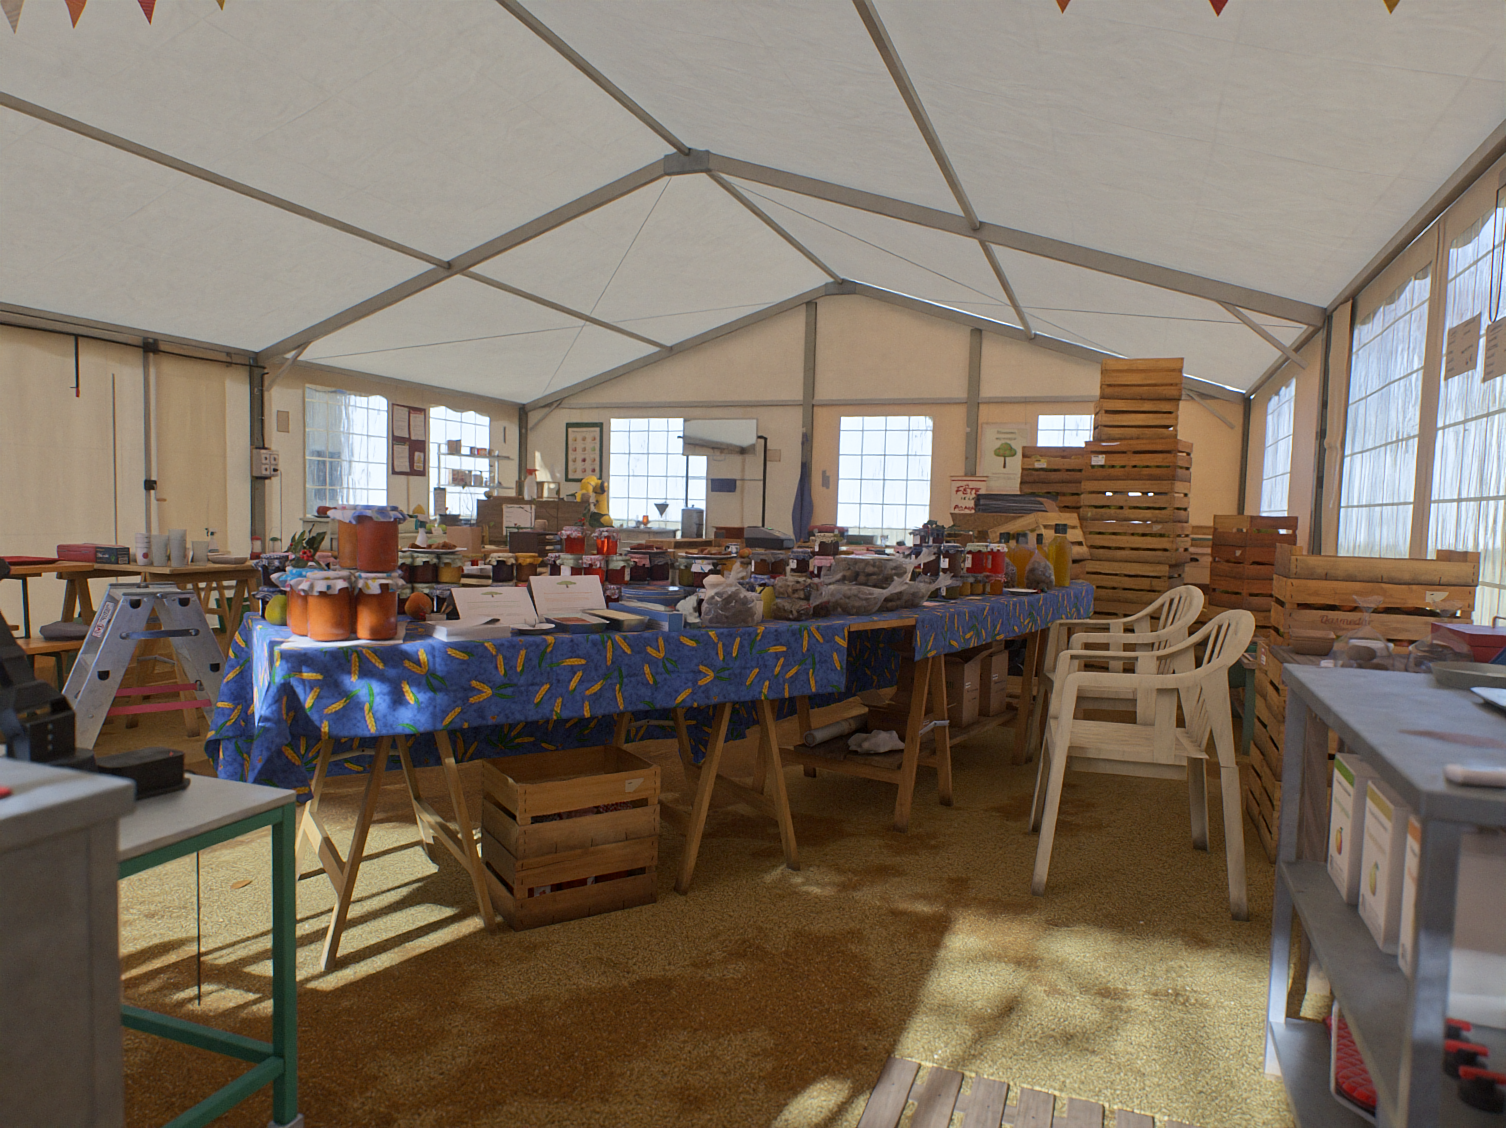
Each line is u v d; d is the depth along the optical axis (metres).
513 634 2.455
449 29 4.954
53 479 6.790
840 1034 2.046
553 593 2.783
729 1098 1.813
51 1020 0.870
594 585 2.862
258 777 2.068
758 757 3.726
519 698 2.379
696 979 2.268
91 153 5.165
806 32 4.028
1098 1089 1.874
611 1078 1.866
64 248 5.946
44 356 6.696
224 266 6.690
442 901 2.669
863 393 10.515
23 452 6.600
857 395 10.540
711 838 3.239
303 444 8.840
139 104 4.892
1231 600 5.928
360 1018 2.057
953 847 3.216
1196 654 8.058
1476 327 3.190
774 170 6.548
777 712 3.969
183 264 6.505
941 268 8.053
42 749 1.378
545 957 2.357
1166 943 2.530
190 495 7.779
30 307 6.545
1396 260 4.237
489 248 7.377
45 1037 0.865
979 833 3.365
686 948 2.426
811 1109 1.787
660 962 2.347
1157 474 6.350
